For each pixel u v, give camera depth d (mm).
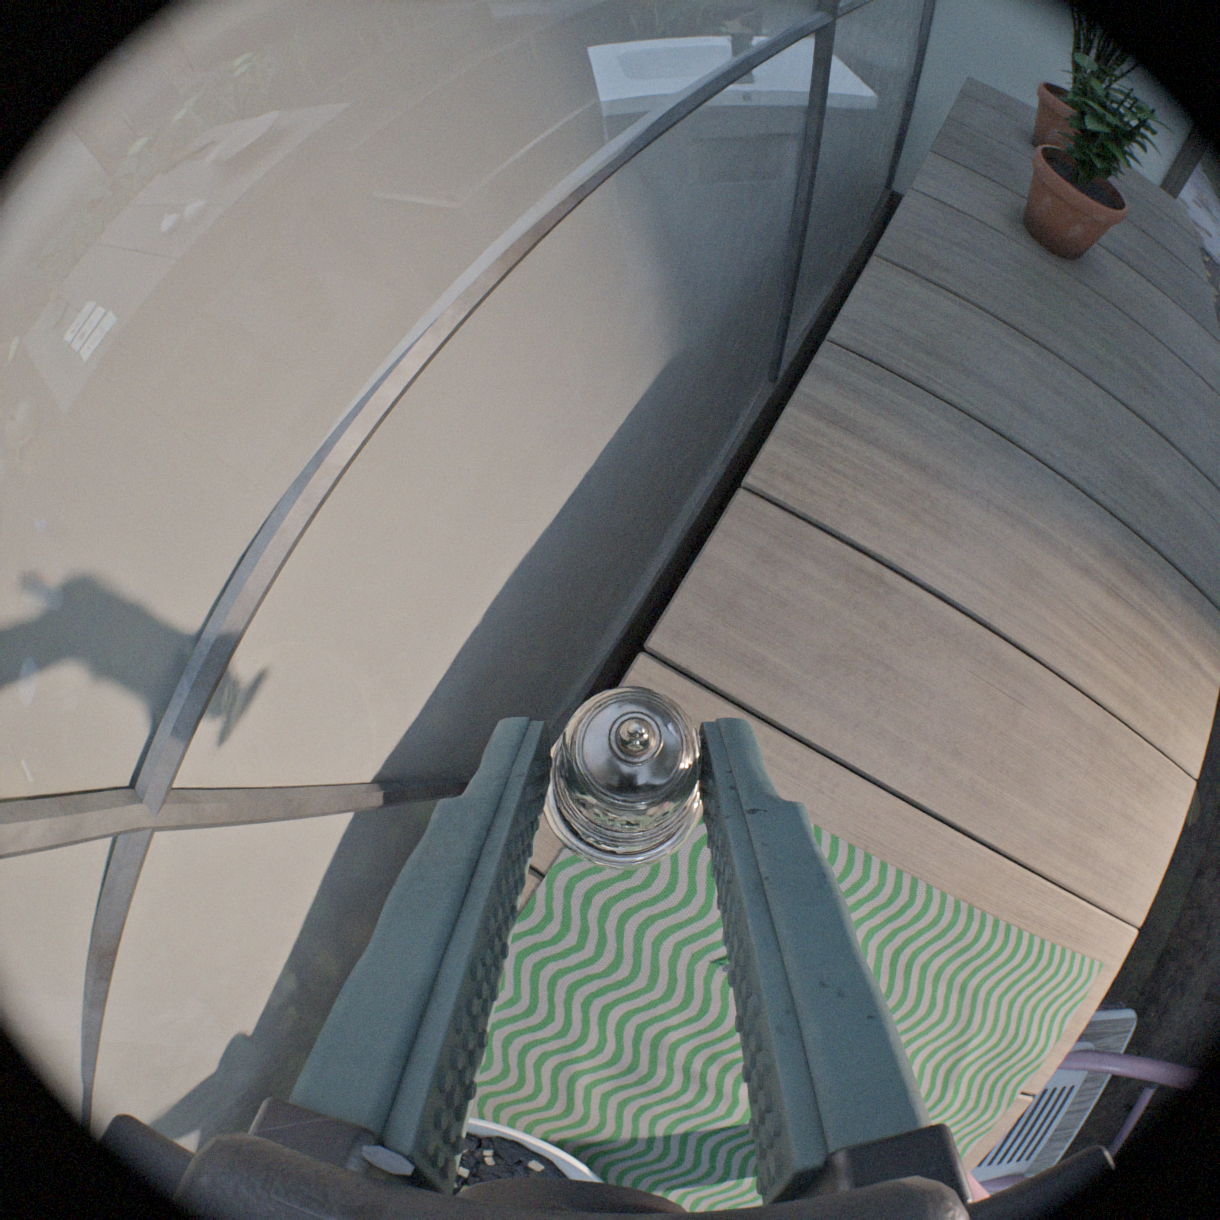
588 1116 329
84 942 181
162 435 147
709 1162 304
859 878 362
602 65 198
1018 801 358
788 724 399
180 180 90
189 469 169
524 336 319
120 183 74
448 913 64
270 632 270
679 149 328
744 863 75
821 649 410
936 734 382
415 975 53
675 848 167
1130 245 488
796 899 66
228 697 260
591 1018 355
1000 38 591
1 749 118
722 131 362
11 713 121
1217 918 694
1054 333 458
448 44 126
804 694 403
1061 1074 564
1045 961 314
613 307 388
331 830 438
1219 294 1233
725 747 109
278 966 415
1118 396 431
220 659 223
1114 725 358
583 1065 344
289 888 399
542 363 353
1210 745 895
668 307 467
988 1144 264
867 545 425
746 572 431
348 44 97
